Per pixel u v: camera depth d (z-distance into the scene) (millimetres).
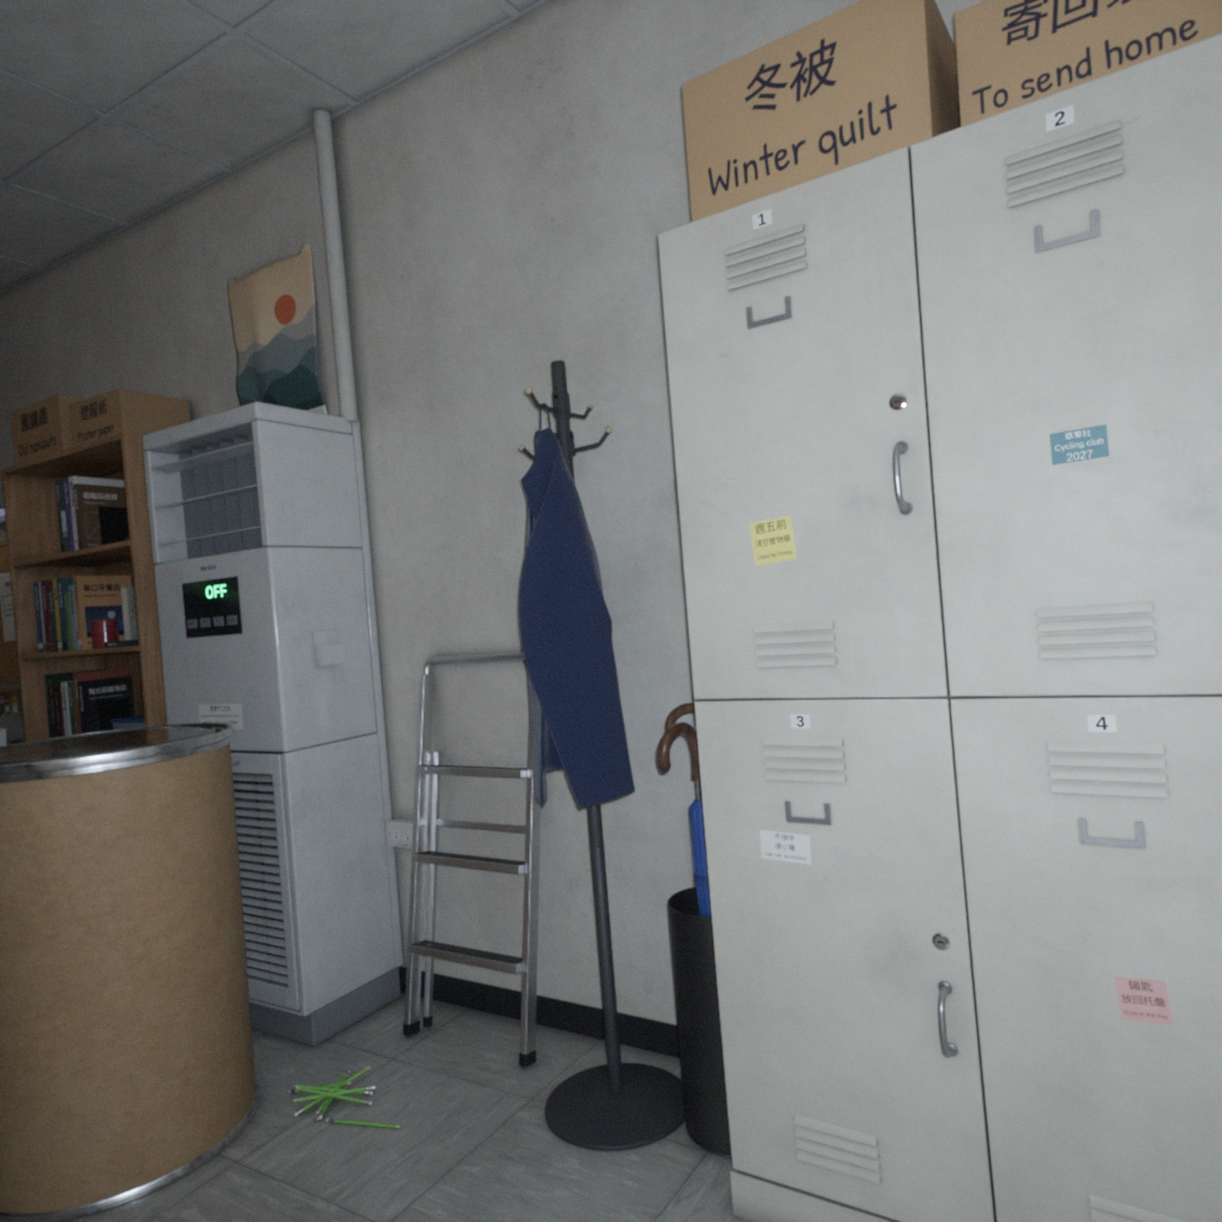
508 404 2359
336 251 2614
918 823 1396
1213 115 1158
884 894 1431
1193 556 1188
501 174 2334
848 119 1446
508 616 2395
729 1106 1602
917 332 1361
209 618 2510
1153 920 1234
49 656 3133
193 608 2549
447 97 2419
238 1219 1725
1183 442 1188
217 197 2972
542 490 1894
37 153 2750
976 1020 1373
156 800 1877
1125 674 1236
